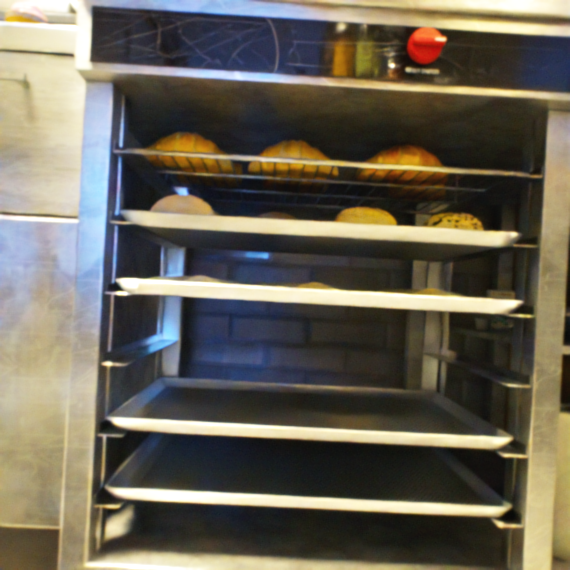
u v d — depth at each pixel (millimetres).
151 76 753
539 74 750
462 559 861
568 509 873
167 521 941
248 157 804
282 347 1583
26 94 855
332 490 892
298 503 814
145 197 1255
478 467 1357
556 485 888
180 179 1013
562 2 742
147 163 852
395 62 746
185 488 864
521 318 842
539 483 793
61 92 856
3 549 928
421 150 862
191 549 844
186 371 1578
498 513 819
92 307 781
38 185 855
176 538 879
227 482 902
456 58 748
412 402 1154
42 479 856
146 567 784
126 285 805
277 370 1586
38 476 856
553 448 793
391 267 1590
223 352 1580
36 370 855
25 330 855
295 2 744
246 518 972
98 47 739
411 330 1518
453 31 748
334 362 1585
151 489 851
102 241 782
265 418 930
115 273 834
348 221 854
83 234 781
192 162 877
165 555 820
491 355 1539
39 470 856
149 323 1368
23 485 855
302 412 995
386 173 881
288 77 748
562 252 793
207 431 815
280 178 936
